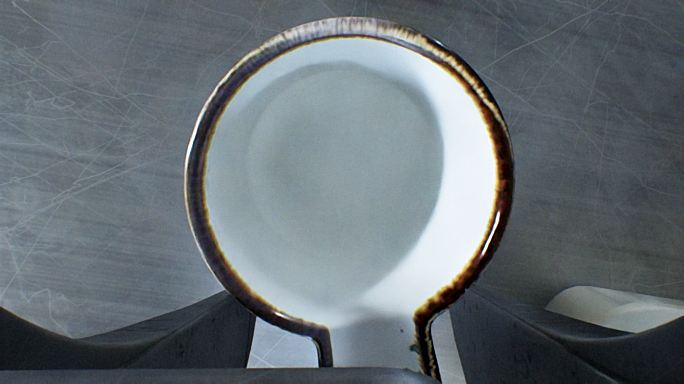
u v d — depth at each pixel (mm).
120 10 154
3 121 158
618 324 139
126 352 71
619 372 61
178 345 88
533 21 164
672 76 172
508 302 107
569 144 174
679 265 187
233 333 123
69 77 157
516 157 174
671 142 177
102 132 161
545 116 171
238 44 159
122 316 175
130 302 174
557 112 171
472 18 163
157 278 173
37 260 168
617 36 167
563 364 74
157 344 80
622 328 139
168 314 100
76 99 159
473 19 163
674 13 167
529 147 173
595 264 184
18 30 153
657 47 169
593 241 182
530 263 182
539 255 182
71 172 163
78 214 166
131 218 168
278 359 183
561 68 168
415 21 162
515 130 172
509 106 170
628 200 180
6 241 166
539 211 178
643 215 182
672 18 168
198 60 159
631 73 170
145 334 84
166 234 170
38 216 165
